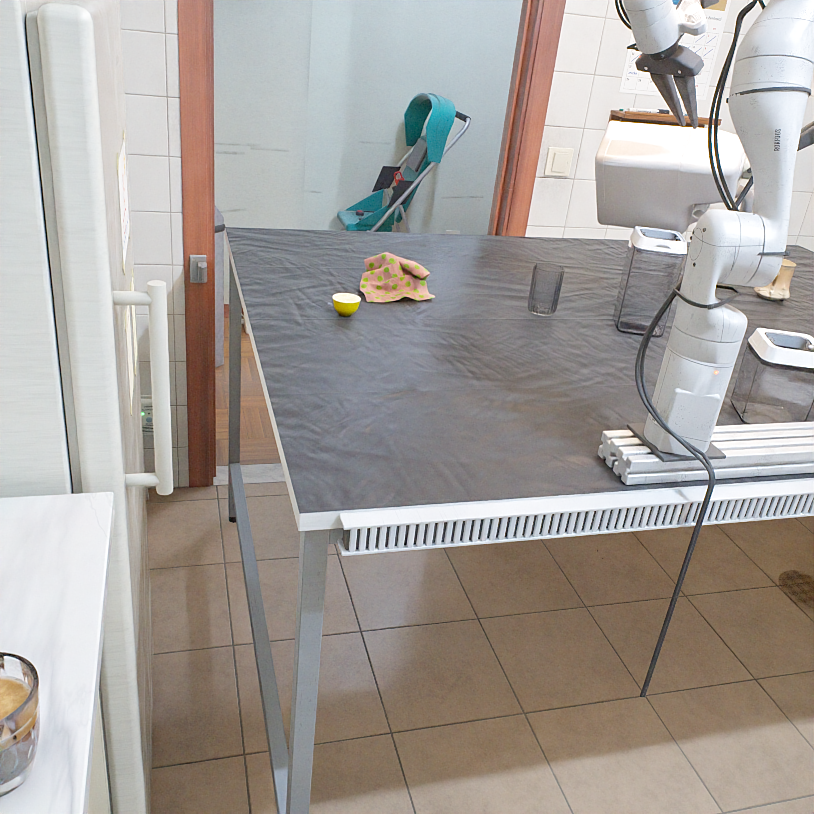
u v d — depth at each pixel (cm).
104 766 118.9
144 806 132.3
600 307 180.9
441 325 160.3
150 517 244.0
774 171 98.7
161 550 230.6
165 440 105.2
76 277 89.2
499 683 198.5
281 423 117.4
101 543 90.7
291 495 103.9
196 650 197.8
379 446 114.4
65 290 90.0
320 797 165.3
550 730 187.1
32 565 86.2
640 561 250.1
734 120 100.7
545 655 208.9
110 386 96.4
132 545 118.3
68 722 68.9
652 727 191.1
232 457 235.4
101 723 116.5
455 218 456.3
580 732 187.5
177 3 196.8
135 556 125.2
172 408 246.6
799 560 259.7
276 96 354.7
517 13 413.0
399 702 189.8
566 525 106.8
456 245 215.3
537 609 224.8
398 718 185.6
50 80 79.9
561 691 198.3
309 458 109.4
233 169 364.3
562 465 115.0
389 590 225.4
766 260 99.1
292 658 198.7
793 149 97.5
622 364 151.8
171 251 224.5
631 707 196.0
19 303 88.9
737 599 238.2
